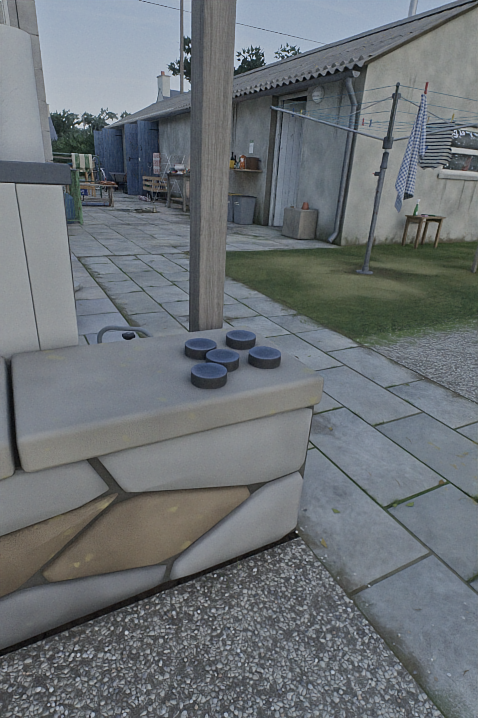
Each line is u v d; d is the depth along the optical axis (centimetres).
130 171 1326.3
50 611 86.3
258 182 773.5
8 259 88.9
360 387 200.2
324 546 113.1
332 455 150.2
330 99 580.8
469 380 214.2
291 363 99.3
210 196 108.6
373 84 529.9
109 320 266.1
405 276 439.0
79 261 420.1
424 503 130.4
